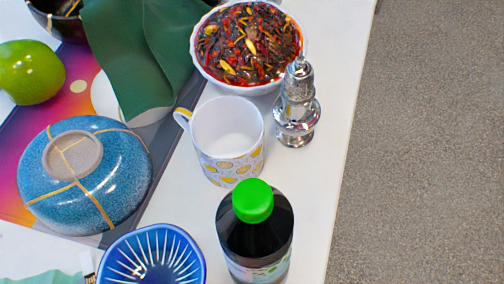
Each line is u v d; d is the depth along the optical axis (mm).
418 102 1642
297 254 504
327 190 542
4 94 621
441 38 1788
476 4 1869
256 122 526
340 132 582
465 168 1509
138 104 564
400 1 1892
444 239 1392
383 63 1735
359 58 641
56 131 517
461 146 1550
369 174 1504
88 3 606
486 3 1870
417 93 1662
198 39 580
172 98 585
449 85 1676
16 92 556
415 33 1804
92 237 518
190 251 478
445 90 1666
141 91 572
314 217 525
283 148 571
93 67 640
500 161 1519
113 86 572
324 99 608
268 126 588
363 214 1435
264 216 323
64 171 490
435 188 1475
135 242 485
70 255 510
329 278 1339
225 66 542
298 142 569
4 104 613
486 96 1648
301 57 455
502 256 1366
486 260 1361
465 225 1413
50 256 510
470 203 1448
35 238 521
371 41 1791
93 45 596
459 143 1555
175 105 605
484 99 1642
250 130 556
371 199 1460
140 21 617
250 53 539
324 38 661
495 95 1649
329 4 695
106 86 578
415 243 1387
